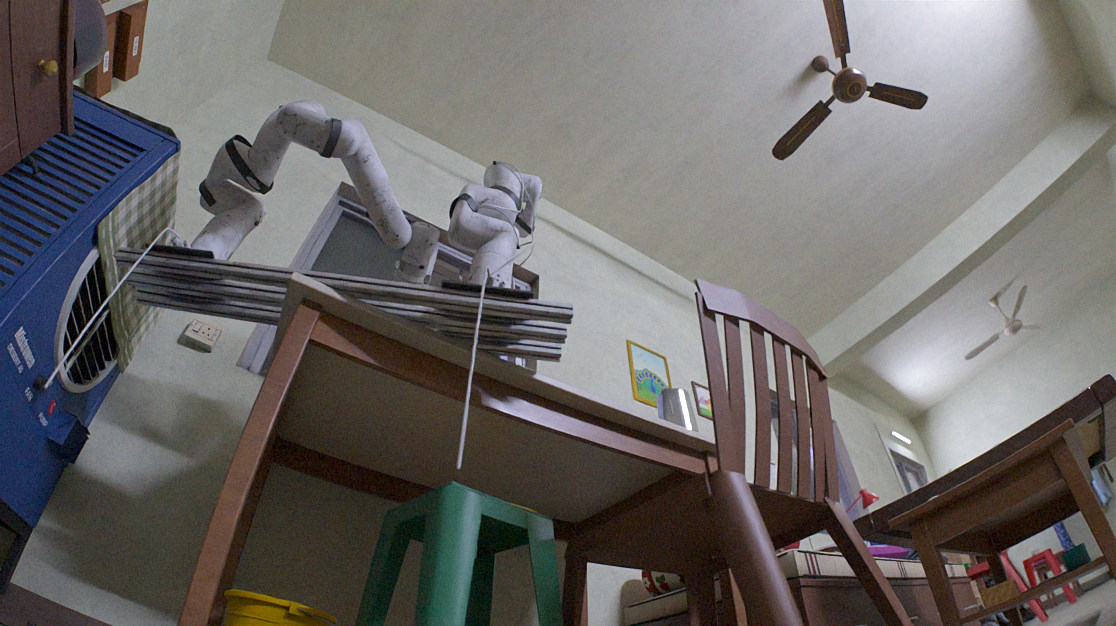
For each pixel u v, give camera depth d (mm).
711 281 3748
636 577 1741
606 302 2854
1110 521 2891
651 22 2390
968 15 2141
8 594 614
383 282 893
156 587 869
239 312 918
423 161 2688
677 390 1420
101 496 903
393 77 2588
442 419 1151
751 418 3003
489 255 1051
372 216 1069
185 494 1055
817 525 882
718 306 880
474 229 1111
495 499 824
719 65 2550
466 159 2973
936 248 3347
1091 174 2804
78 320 1039
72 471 883
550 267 2747
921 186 3056
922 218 3261
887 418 4858
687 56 2521
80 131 797
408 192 2433
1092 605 1064
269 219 1796
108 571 814
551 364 2251
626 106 2751
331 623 877
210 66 1813
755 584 548
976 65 2358
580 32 2438
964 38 2248
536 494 1468
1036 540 3510
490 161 3010
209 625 838
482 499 802
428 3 2297
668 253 3550
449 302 902
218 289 871
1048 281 3724
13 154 566
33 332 614
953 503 891
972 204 3136
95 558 810
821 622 1030
